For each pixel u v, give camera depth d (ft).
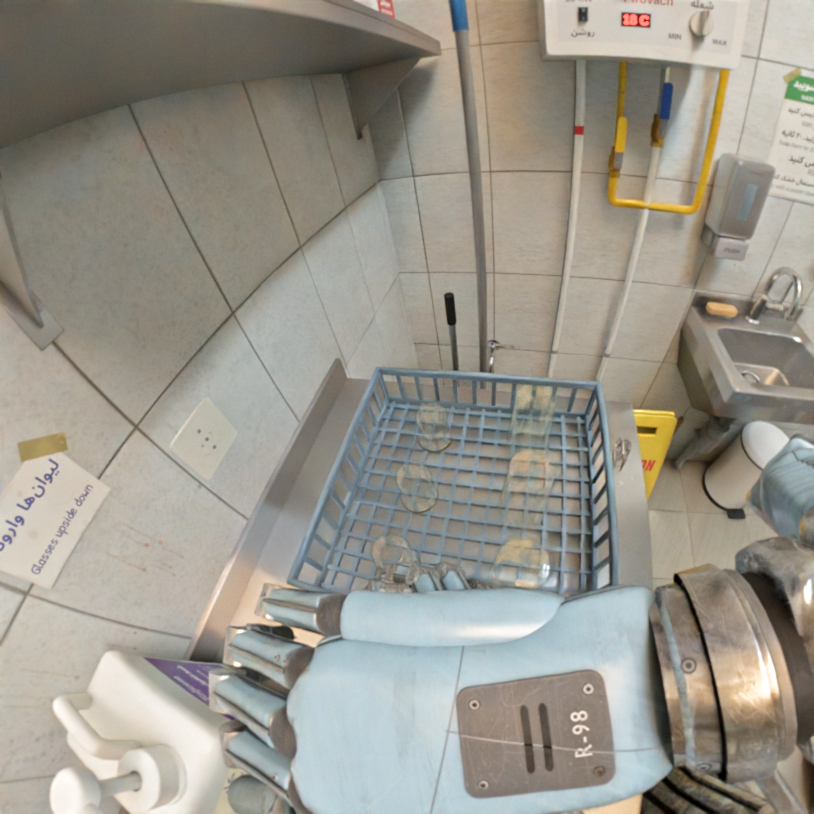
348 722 0.236
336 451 2.071
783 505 0.362
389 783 0.199
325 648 0.299
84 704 0.577
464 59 1.344
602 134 1.948
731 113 1.454
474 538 1.535
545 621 0.279
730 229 1.848
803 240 1.790
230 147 1.212
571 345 3.517
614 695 0.200
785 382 2.286
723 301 2.486
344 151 2.111
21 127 0.430
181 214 1.076
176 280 1.113
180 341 1.171
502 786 0.182
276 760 0.260
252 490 1.641
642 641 0.224
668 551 3.557
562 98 1.853
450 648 0.280
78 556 0.778
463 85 1.456
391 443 2.006
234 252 1.374
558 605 0.293
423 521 1.674
